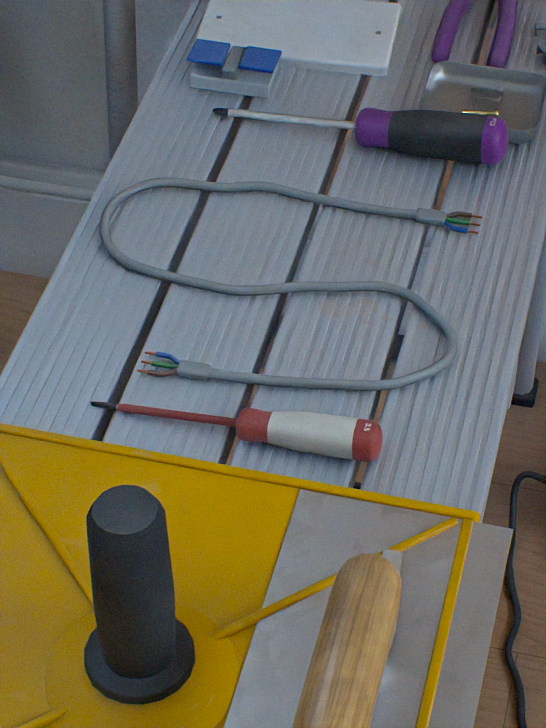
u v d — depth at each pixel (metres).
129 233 1.136
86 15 1.623
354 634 0.796
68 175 1.752
